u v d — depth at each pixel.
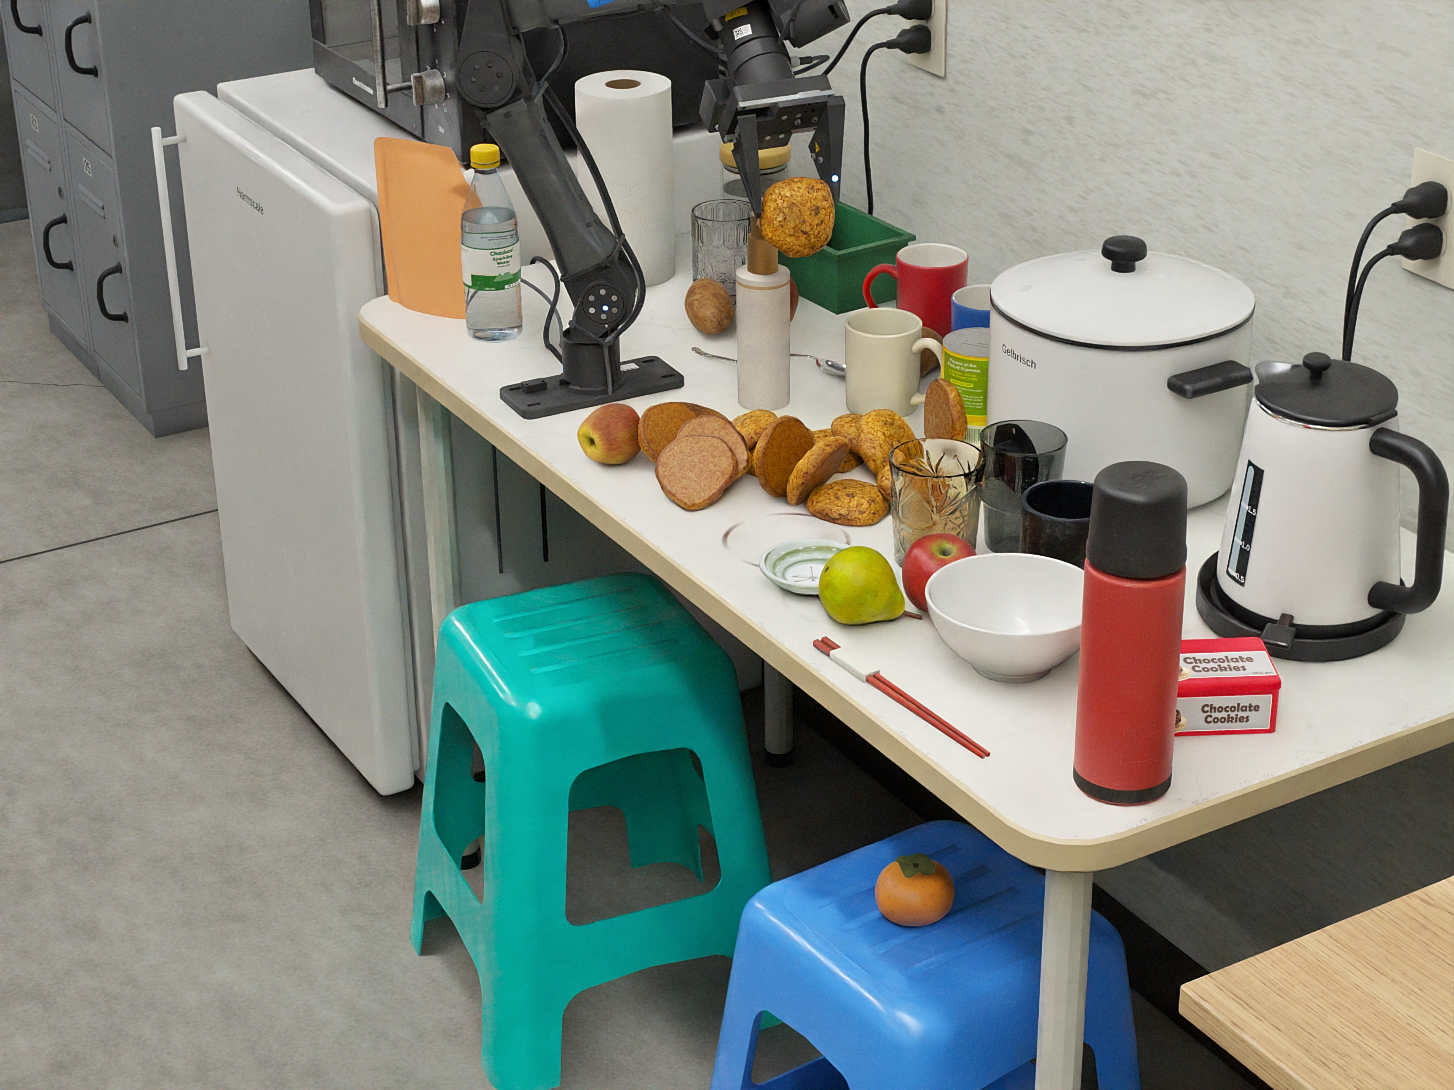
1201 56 2.543
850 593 2.230
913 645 2.237
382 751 3.329
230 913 3.200
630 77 2.992
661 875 3.263
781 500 2.502
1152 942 2.978
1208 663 2.102
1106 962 2.342
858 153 3.132
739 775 2.864
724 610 2.319
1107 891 3.040
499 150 3.096
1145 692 1.955
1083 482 2.305
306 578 3.408
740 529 2.446
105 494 4.298
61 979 3.081
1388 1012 1.779
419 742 3.368
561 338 2.718
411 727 3.351
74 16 4.284
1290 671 2.188
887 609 2.251
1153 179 2.653
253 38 4.315
